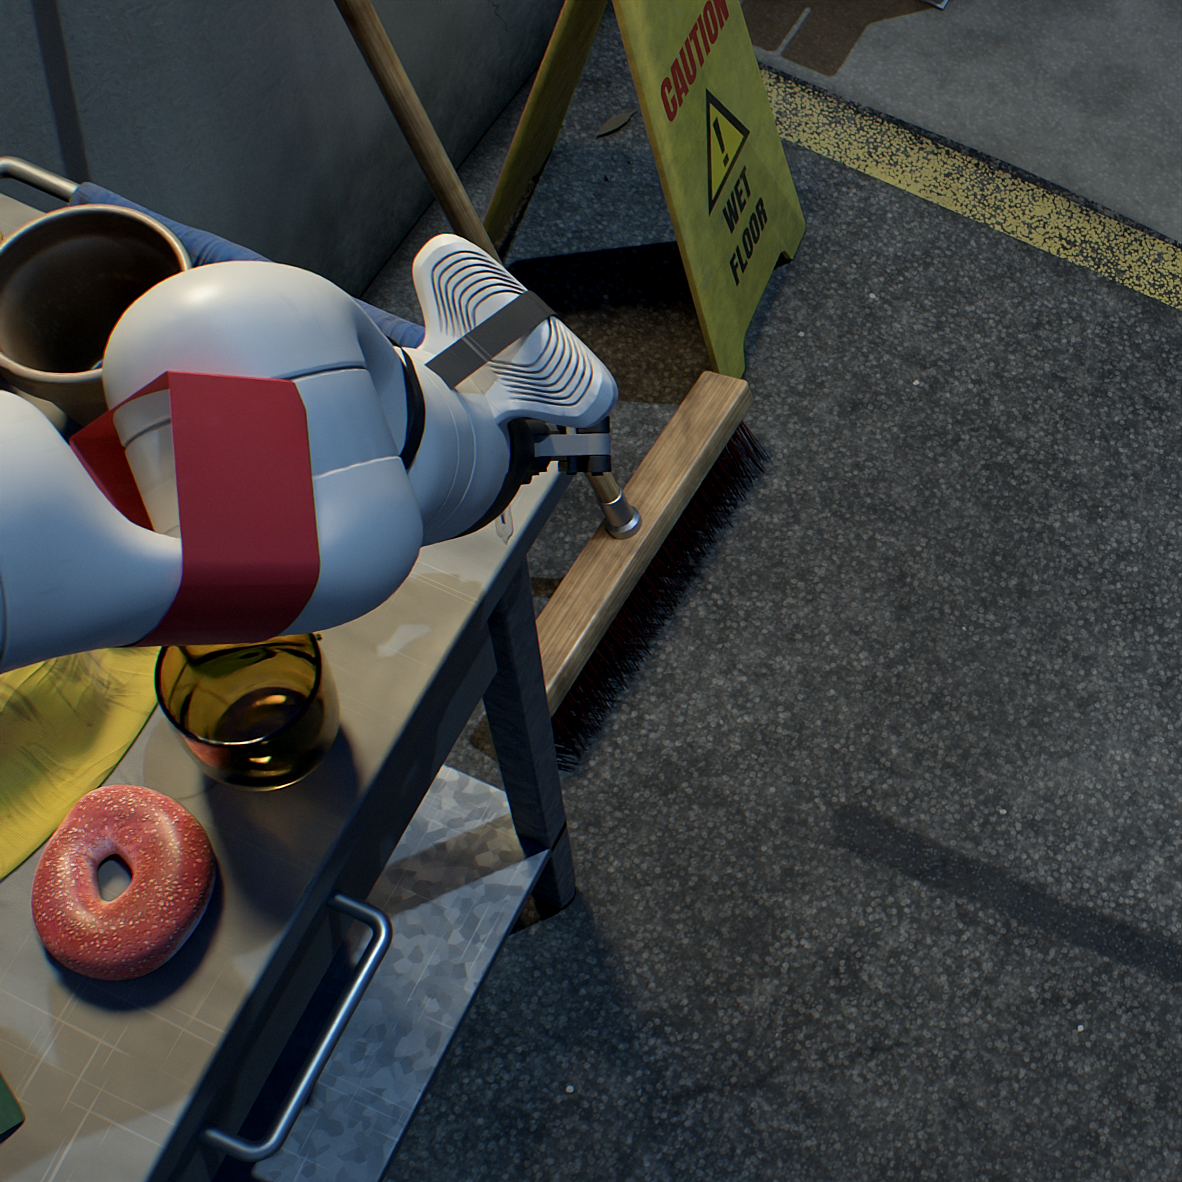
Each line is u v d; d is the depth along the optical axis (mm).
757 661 1828
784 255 2068
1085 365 2127
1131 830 1848
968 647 1901
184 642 410
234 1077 818
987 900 1769
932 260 2143
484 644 965
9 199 899
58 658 752
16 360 780
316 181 1681
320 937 874
